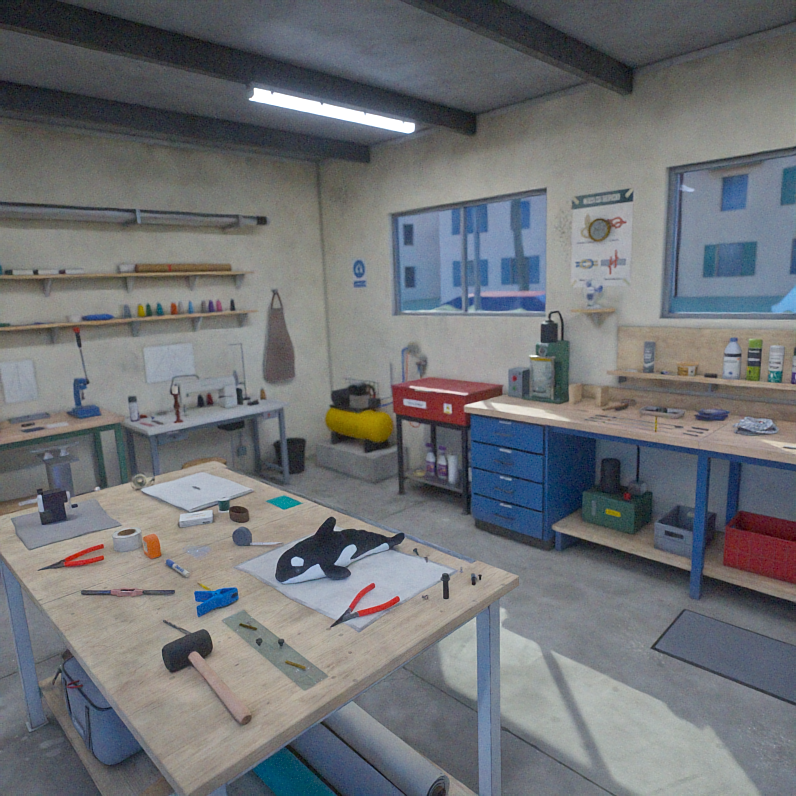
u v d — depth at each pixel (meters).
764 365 3.269
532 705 2.416
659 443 3.147
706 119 3.293
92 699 1.984
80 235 4.341
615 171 3.700
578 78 3.666
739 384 3.242
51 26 2.428
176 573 1.774
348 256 5.637
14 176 4.015
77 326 4.394
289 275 5.654
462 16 2.437
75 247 4.326
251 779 1.907
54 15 2.432
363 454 5.269
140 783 1.910
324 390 6.108
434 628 1.435
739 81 3.152
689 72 3.315
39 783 2.132
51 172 4.167
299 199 5.639
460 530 4.144
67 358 4.370
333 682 1.255
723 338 3.395
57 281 4.268
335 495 4.945
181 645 1.316
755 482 3.421
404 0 2.266
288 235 5.597
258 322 5.472
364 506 4.671
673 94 3.392
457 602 1.547
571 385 3.876
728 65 3.176
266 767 1.840
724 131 3.240
